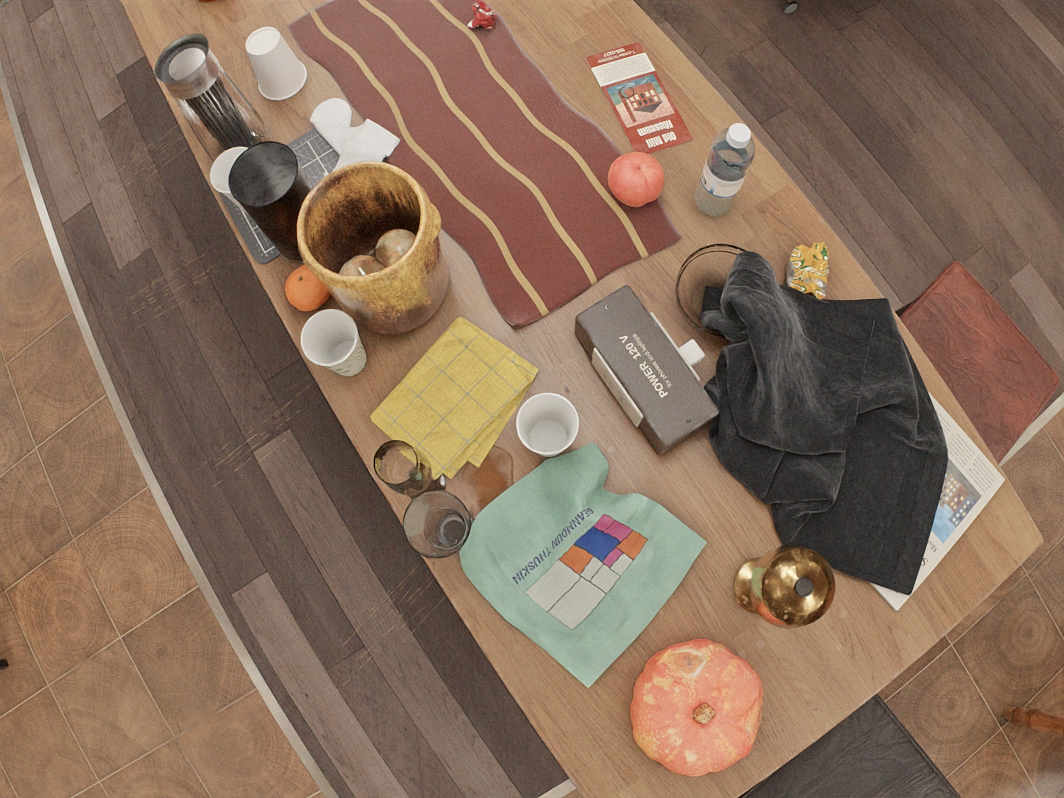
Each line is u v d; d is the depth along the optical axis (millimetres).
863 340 1118
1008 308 2108
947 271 1444
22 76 2362
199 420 2058
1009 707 1832
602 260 1160
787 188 1190
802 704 1015
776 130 2239
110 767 1835
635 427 1107
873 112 2257
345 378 1127
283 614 1940
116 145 2269
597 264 1159
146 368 2094
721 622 1044
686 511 1079
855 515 1061
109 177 2242
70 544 1980
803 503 1051
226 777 1838
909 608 1042
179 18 1293
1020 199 2192
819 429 1063
